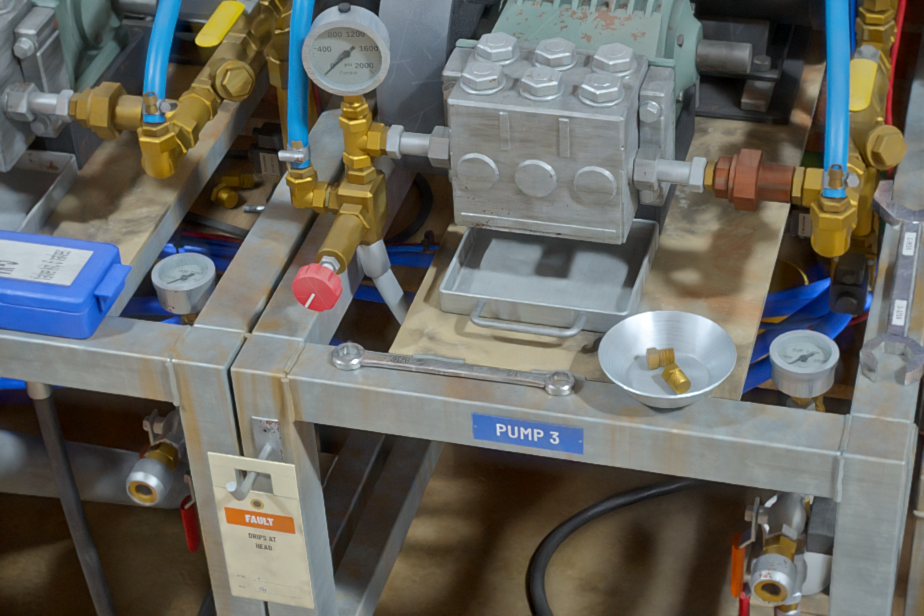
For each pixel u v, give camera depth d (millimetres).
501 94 1473
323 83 1496
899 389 1462
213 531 1639
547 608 2262
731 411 1452
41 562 2387
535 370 1498
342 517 1899
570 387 1474
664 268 1593
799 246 2173
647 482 2442
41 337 1564
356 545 1869
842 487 1428
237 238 2067
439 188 2297
